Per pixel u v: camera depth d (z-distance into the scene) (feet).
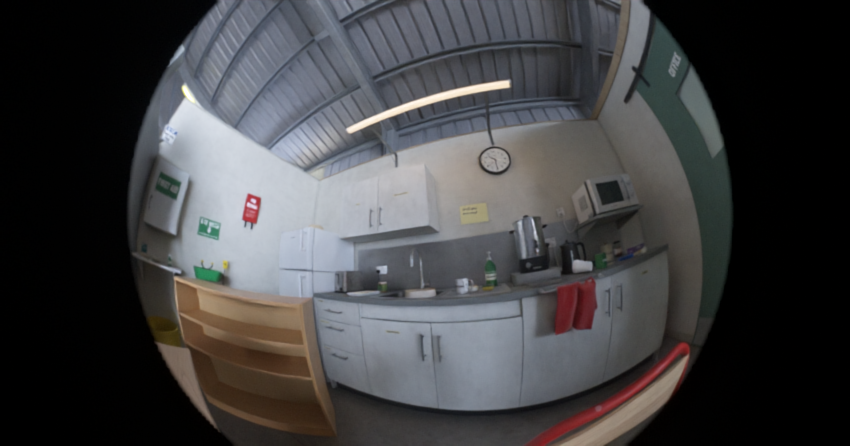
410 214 4.721
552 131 5.039
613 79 2.604
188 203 1.941
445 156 6.024
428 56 5.386
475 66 5.669
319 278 4.353
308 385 2.173
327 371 3.256
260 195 4.790
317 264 4.404
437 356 2.746
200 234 2.340
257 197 4.567
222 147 3.090
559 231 4.266
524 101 6.554
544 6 2.635
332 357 3.332
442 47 5.100
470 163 5.669
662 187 2.091
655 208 2.499
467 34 4.493
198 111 1.688
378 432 1.724
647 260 1.808
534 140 5.178
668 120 1.146
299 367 1.973
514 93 6.514
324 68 5.297
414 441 1.543
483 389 2.283
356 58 5.038
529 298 2.586
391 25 4.160
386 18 3.873
